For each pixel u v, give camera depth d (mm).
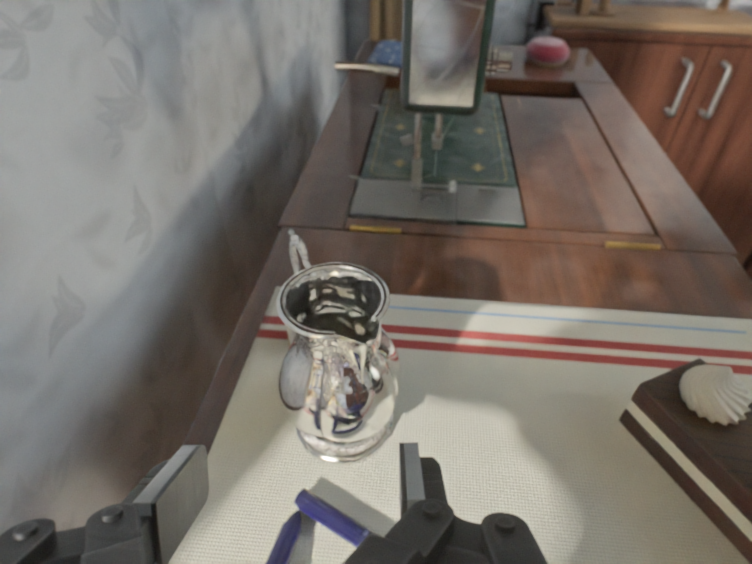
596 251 465
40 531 123
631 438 315
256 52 729
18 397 334
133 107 439
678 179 573
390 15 1276
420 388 342
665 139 1212
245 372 350
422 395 337
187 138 540
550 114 713
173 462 158
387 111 707
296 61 941
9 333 323
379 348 267
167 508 143
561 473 296
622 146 637
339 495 284
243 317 392
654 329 388
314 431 272
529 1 1356
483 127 670
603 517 277
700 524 275
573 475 295
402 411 328
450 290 420
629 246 469
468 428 319
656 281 433
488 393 340
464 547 123
